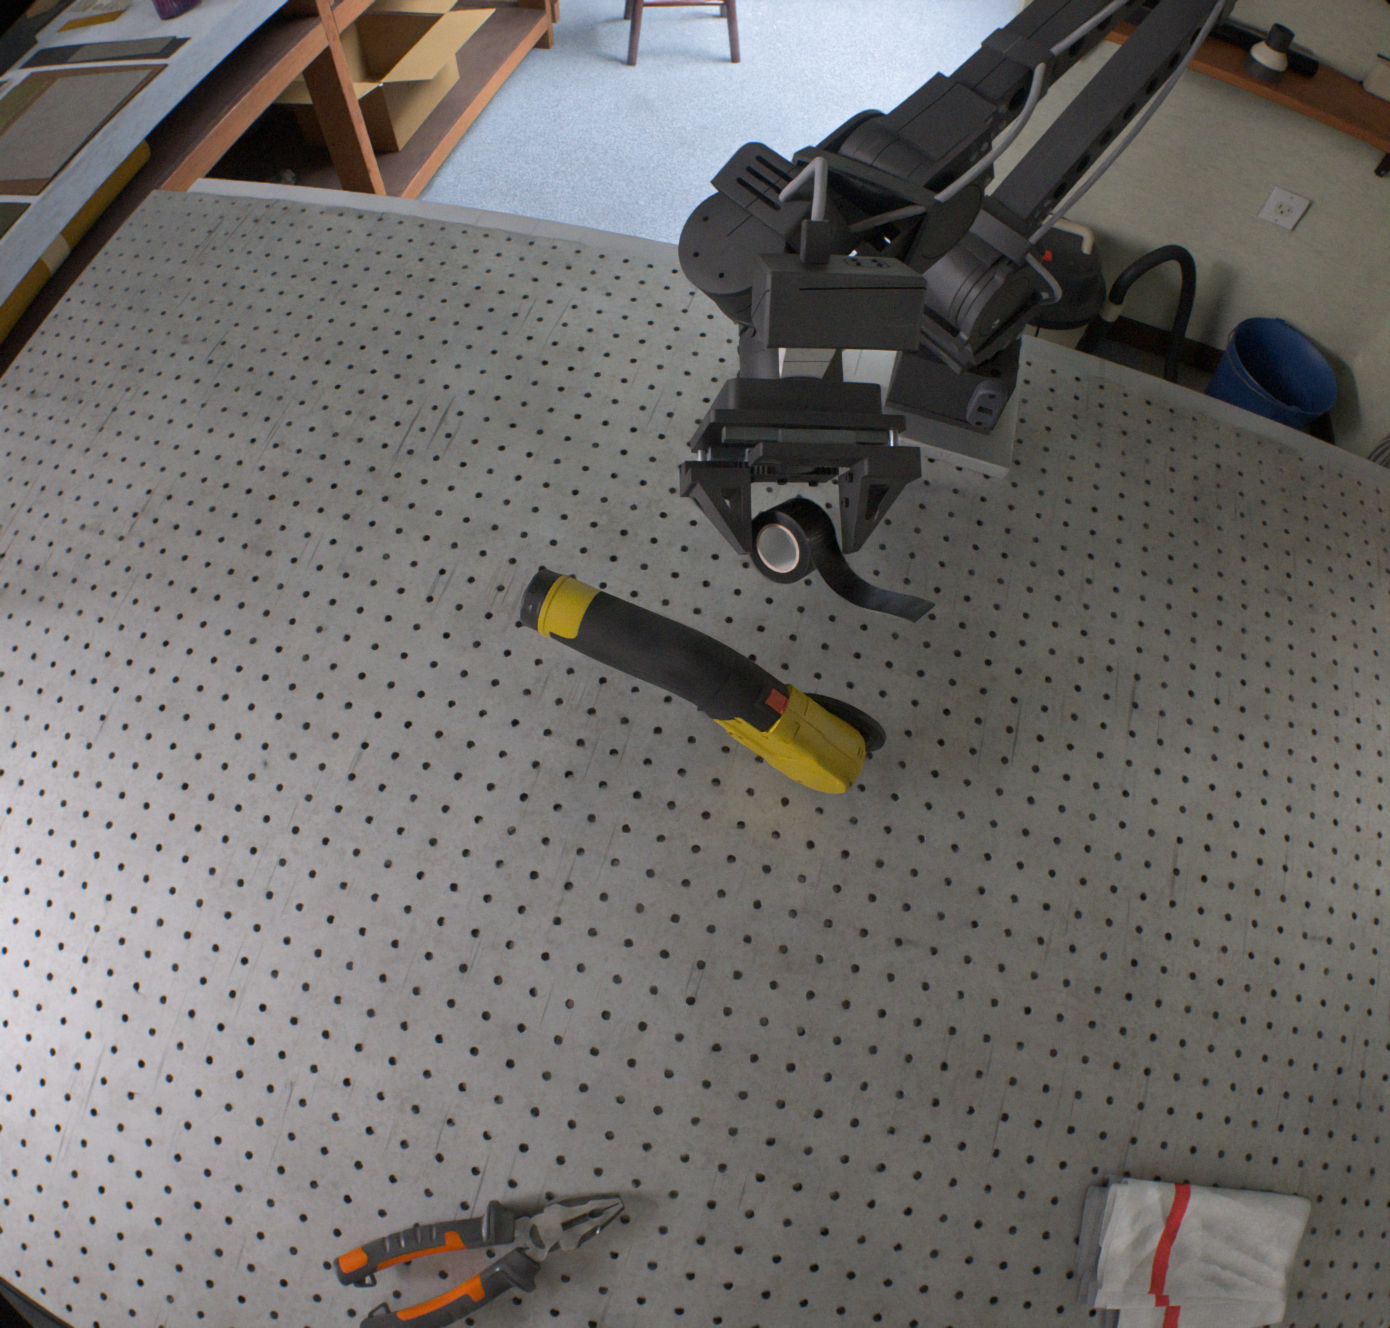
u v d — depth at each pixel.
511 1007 0.532
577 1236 0.466
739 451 0.469
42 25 1.011
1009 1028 0.539
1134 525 0.698
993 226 0.528
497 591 0.646
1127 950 0.561
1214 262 1.582
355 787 0.582
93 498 0.665
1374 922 0.576
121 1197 0.459
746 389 0.419
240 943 0.535
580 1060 0.521
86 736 0.583
